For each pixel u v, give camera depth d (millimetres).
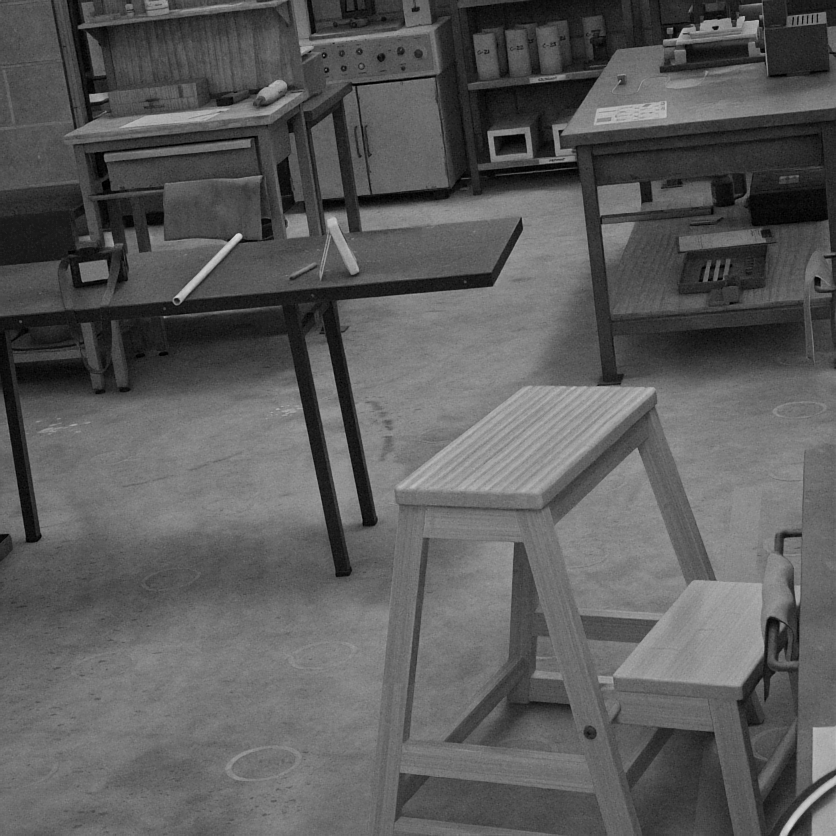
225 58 6780
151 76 6844
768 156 5842
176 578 4991
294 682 4306
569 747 3852
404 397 6235
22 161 6811
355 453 5117
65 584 5055
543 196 8933
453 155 9239
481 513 3303
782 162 5841
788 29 6301
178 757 4032
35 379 7036
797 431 5441
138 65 6841
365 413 6127
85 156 6493
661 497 3734
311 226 6874
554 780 3362
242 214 6374
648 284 6359
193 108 6677
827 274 3835
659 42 8581
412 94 9004
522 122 9175
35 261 6603
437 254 4704
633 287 6348
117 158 6447
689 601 3614
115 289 4798
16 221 6574
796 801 1754
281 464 5756
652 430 3686
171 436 6163
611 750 3302
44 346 6794
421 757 3467
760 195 6898
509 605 4554
